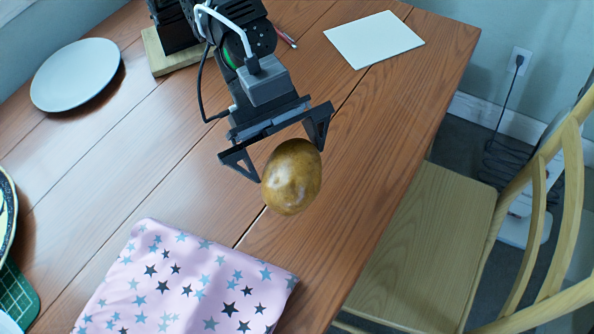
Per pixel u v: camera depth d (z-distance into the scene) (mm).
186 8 495
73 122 651
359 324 1043
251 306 428
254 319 414
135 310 412
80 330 376
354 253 490
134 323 399
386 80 720
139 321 402
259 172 584
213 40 459
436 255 770
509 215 1238
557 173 990
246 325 409
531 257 579
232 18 420
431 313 679
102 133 634
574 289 370
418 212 847
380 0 908
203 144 621
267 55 431
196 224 519
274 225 521
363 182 569
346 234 510
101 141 621
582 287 357
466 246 779
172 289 438
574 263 1115
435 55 767
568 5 1110
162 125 649
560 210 1273
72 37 900
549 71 1284
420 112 663
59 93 696
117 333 386
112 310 408
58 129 638
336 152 609
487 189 879
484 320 1020
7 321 344
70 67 752
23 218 499
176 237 481
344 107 675
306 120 498
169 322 403
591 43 1133
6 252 420
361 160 597
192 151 611
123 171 579
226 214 532
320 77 729
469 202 857
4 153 589
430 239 798
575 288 370
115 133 635
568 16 1131
